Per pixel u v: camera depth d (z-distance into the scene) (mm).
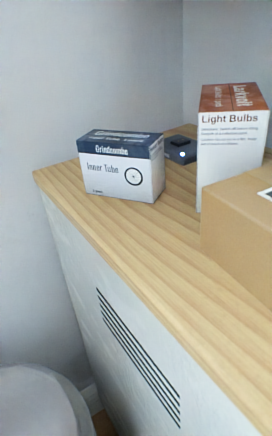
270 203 242
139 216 373
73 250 477
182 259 303
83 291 527
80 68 509
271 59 453
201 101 336
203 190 273
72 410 465
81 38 490
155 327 293
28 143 517
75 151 566
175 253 311
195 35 555
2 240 566
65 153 558
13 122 491
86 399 902
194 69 586
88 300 519
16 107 484
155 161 374
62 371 810
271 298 237
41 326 705
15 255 593
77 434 438
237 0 465
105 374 650
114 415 763
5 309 634
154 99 606
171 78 606
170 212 374
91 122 559
